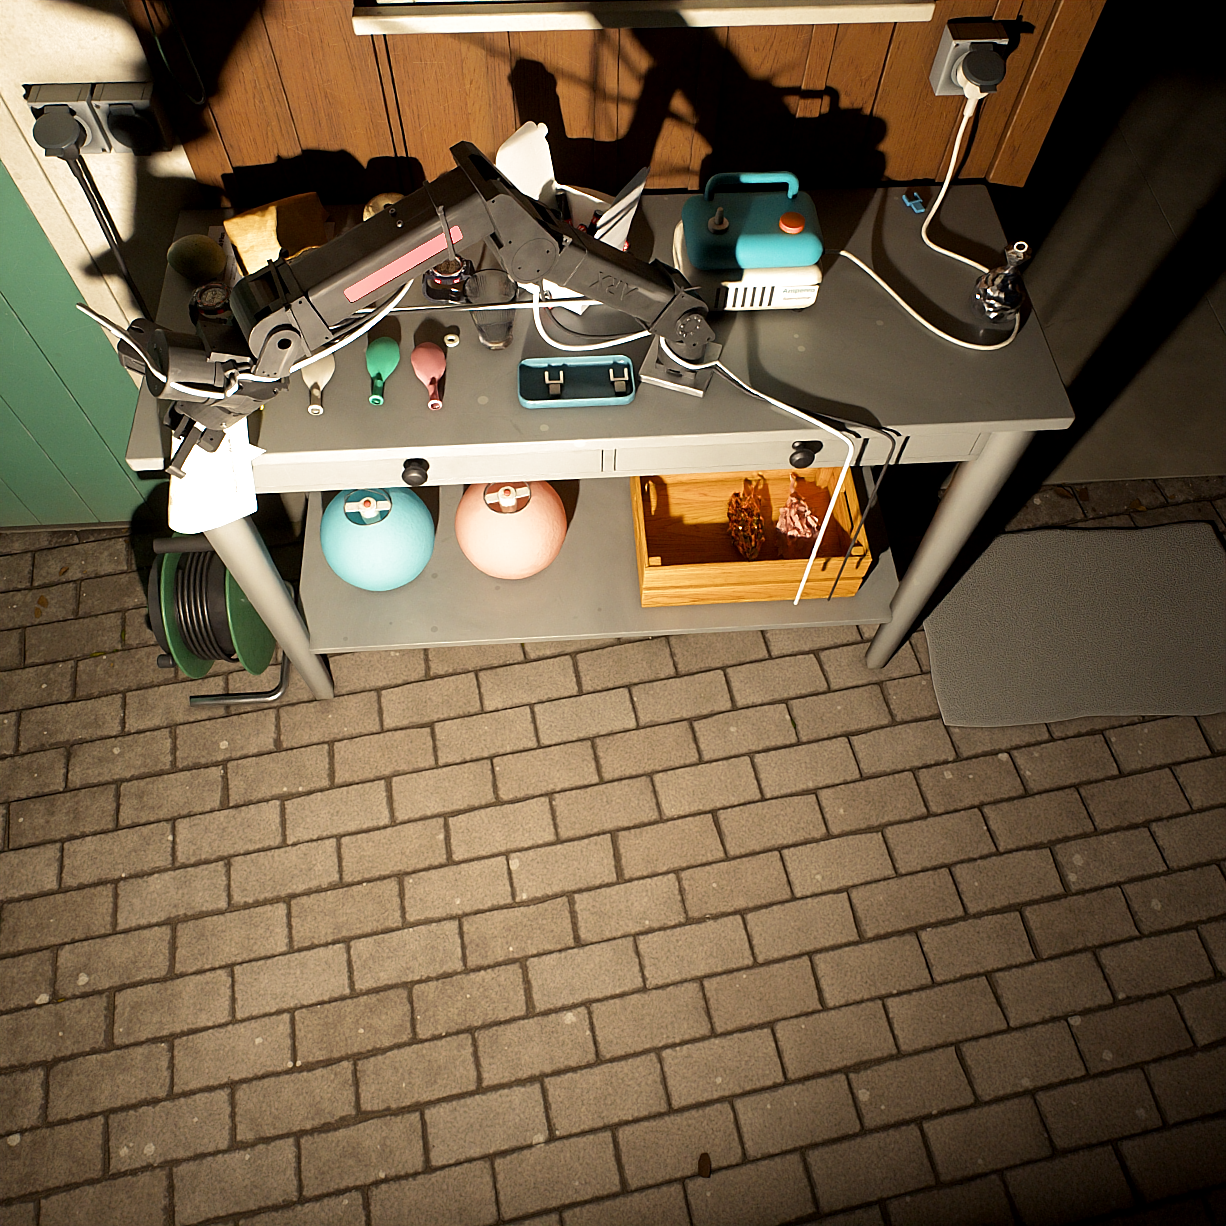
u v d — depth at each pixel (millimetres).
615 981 1652
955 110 1371
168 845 1754
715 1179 1511
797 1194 1503
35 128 1215
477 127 1343
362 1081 1571
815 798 1816
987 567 2065
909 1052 1606
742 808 1804
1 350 1633
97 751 1839
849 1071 1592
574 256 992
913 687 1932
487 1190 1499
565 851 1760
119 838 1758
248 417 1218
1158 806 1819
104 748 1842
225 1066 1578
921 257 1380
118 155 1334
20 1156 1512
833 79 1318
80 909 1696
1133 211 2637
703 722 1888
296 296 868
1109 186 2687
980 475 1375
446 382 1252
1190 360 2371
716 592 1749
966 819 1800
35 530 2077
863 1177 1516
